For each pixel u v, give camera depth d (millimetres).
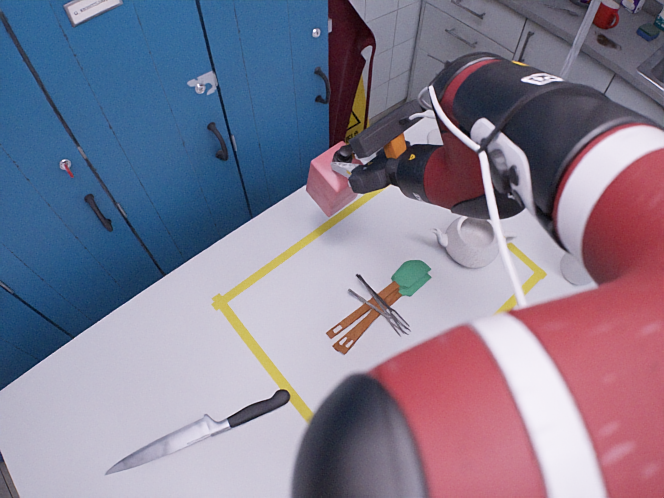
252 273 984
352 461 98
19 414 809
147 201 955
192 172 991
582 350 101
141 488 750
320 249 1016
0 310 848
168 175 946
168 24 695
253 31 826
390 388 113
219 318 929
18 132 637
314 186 833
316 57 995
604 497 81
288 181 1279
